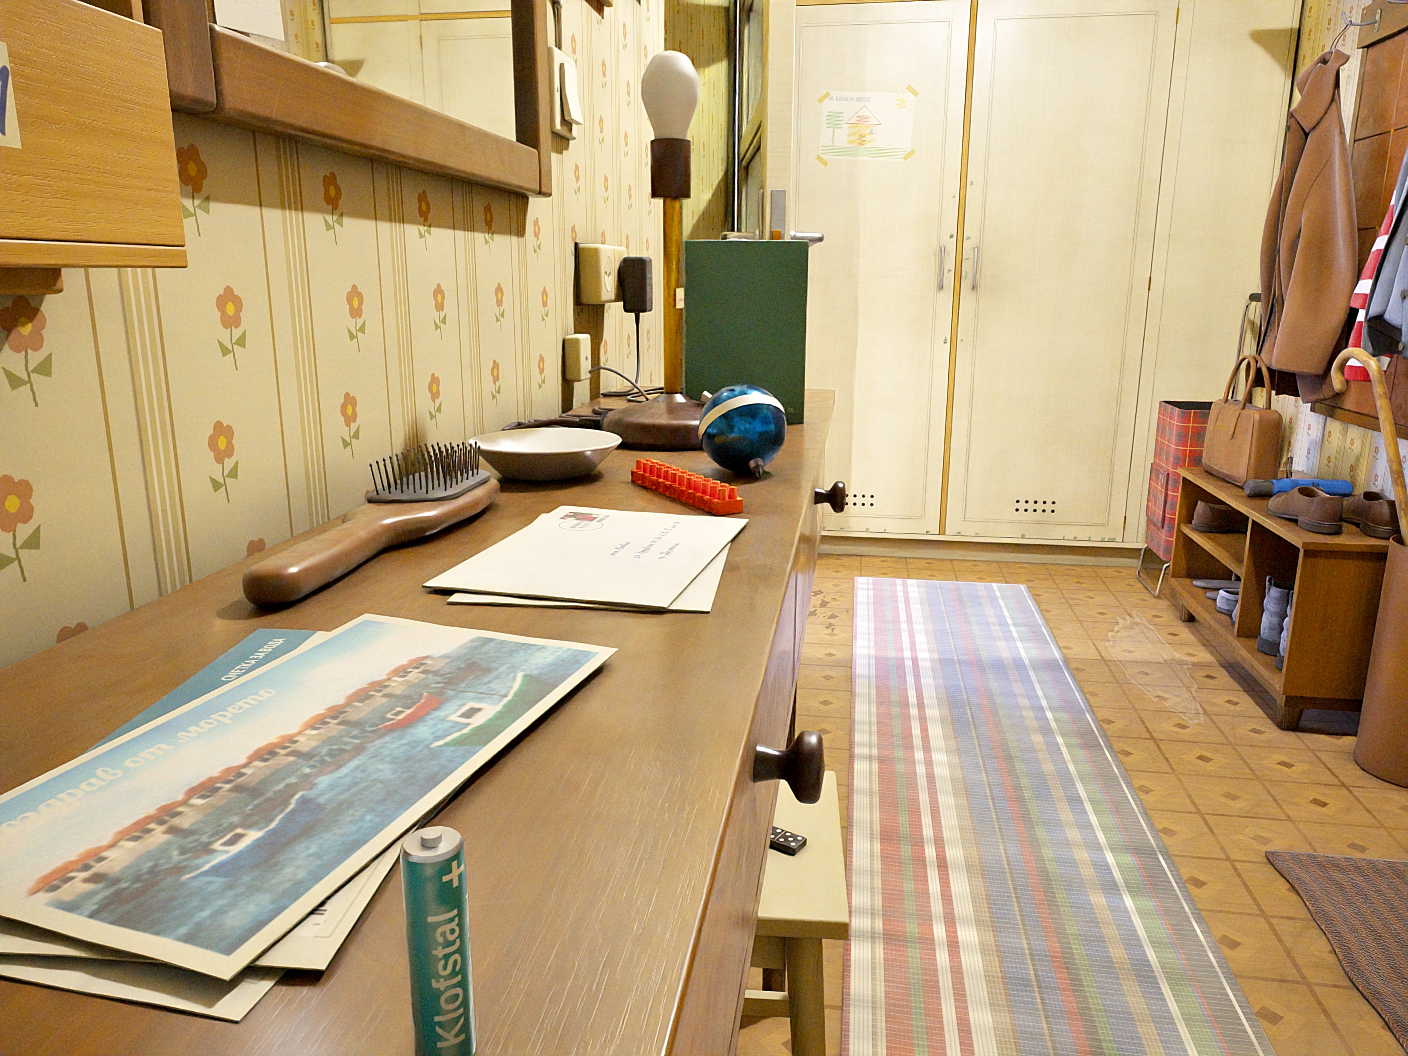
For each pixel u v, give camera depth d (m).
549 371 1.051
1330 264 2.592
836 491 0.979
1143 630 2.908
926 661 2.665
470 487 0.581
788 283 0.939
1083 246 3.291
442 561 0.500
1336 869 1.720
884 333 3.454
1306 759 2.130
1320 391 2.669
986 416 3.465
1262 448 2.599
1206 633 2.885
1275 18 3.060
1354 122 2.664
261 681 0.339
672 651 0.380
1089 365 3.373
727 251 0.927
